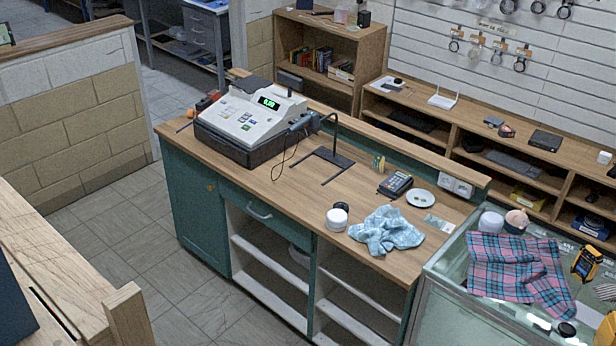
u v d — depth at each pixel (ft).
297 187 7.053
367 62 12.546
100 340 2.039
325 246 6.988
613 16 9.091
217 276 9.507
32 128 9.732
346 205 6.632
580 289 9.448
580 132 10.431
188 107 14.836
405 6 11.906
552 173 10.760
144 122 11.762
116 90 10.820
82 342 2.025
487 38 10.893
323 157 7.622
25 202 2.658
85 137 10.720
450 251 6.468
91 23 10.165
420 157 6.918
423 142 13.006
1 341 1.902
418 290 5.873
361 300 7.650
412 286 5.814
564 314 5.129
